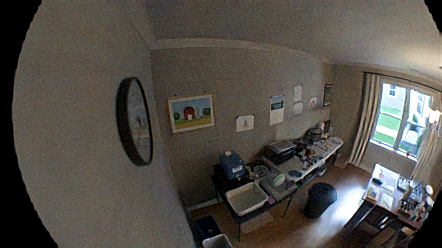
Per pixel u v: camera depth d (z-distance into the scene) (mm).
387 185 812
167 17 653
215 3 574
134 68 583
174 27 851
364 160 2105
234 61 1571
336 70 2646
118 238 119
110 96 300
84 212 75
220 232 1191
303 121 2506
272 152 1913
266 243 1201
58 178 51
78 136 132
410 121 1024
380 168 1174
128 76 484
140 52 712
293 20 770
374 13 306
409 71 875
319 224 1288
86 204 91
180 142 1513
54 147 62
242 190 1404
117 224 148
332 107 2941
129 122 353
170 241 404
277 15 721
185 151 1567
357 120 2311
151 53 1143
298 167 1768
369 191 899
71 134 112
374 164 1826
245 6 621
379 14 283
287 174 1660
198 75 1427
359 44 915
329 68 2617
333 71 2731
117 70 356
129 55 488
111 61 300
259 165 1935
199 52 1365
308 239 1103
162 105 1328
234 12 704
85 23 121
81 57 140
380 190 825
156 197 538
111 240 95
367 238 548
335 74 2697
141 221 267
